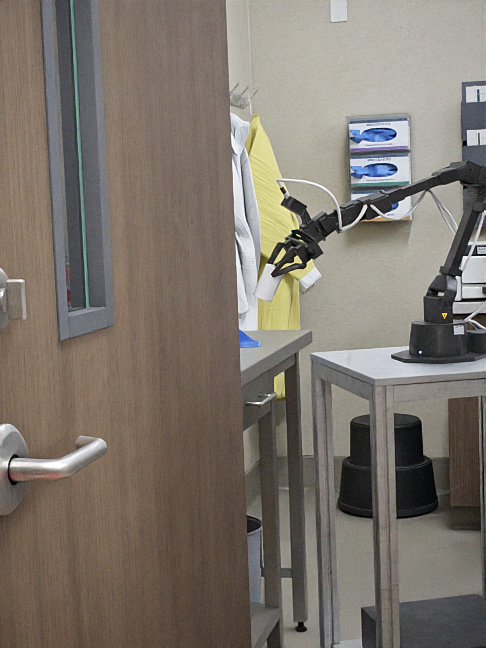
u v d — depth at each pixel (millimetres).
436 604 2880
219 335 1853
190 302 1703
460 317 4296
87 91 1346
